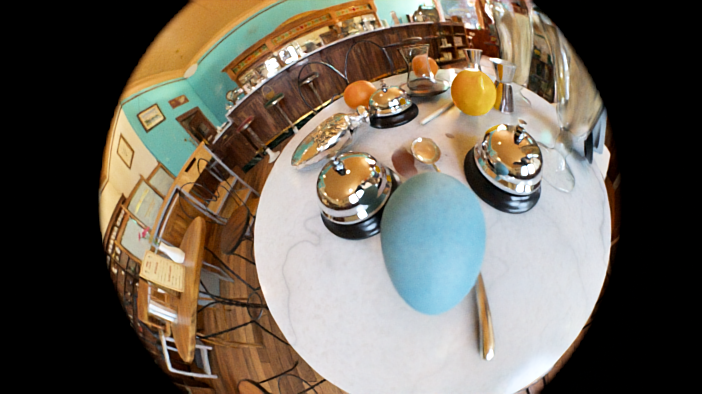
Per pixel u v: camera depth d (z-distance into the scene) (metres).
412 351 0.067
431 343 0.066
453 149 0.141
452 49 2.109
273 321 0.801
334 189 0.108
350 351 0.078
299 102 2.171
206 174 2.361
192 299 0.176
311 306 0.107
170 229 1.140
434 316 0.076
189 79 1.750
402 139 0.177
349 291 0.106
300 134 0.311
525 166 0.065
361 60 1.985
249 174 2.376
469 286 0.050
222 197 1.145
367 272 0.110
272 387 0.453
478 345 0.051
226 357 0.629
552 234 0.059
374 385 0.057
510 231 0.081
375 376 0.062
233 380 0.445
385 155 0.172
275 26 2.132
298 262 0.136
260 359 0.621
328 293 0.110
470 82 0.109
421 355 0.063
